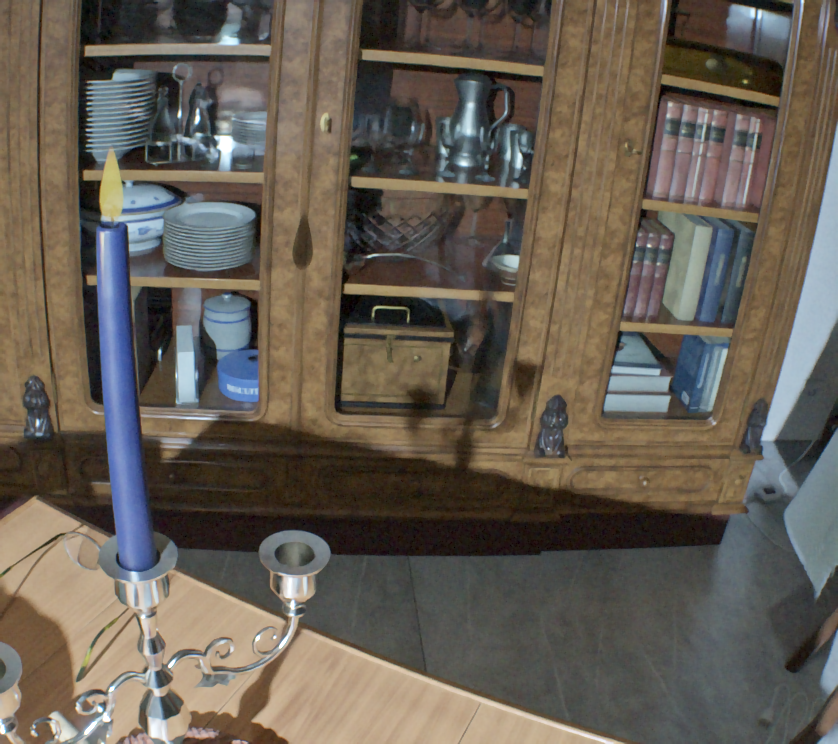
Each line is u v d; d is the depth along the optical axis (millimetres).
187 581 778
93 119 1550
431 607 1877
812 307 2401
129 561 403
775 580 2043
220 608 751
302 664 700
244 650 706
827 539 1148
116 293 343
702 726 1575
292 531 514
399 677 699
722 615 1910
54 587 737
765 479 2512
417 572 1987
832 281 2369
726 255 1885
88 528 828
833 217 2273
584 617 1884
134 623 714
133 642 692
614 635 1832
